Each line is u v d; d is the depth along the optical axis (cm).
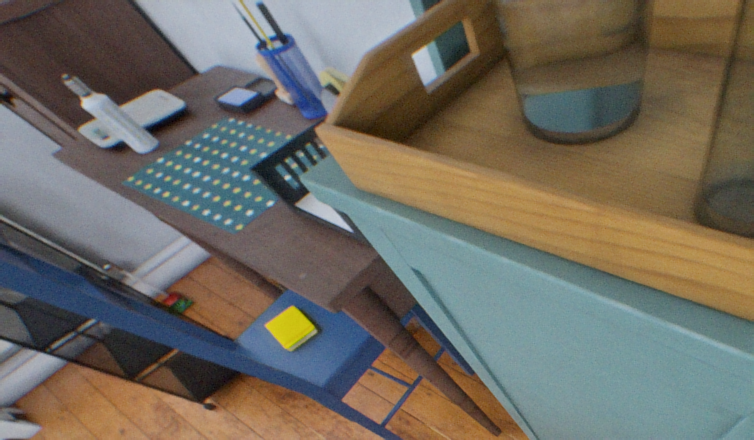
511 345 38.5
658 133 23.3
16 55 71.4
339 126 21.7
